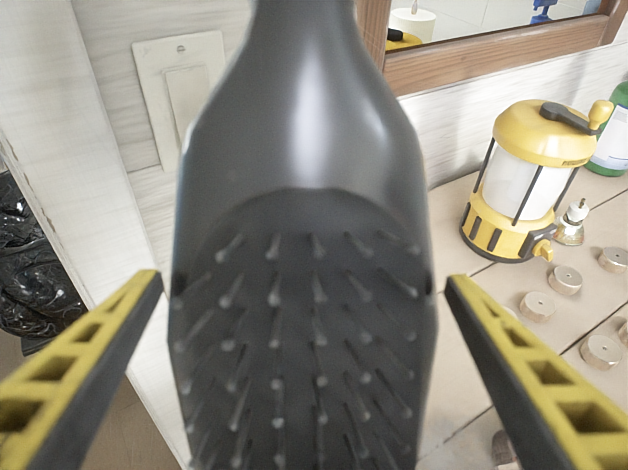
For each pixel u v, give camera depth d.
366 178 0.089
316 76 0.083
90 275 0.382
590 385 0.064
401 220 0.093
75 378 0.062
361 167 0.088
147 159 0.361
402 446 0.080
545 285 0.467
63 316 1.116
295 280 0.087
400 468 0.101
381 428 0.097
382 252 0.089
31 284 1.045
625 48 0.700
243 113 0.084
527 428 0.061
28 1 0.240
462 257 0.496
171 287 0.095
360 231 0.087
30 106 0.274
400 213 0.092
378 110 0.087
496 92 0.577
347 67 0.084
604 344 0.394
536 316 0.422
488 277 0.474
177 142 0.359
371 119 0.087
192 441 0.101
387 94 0.088
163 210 0.403
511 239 0.462
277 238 0.082
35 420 0.054
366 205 0.088
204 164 0.086
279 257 0.086
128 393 1.429
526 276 0.477
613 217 0.563
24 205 1.221
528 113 0.411
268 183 0.087
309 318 0.089
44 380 0.065
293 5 0.080
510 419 0.066
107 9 0.278
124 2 0.281
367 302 0.090
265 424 0.094
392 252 0.089
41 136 0.289
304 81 0.083
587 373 0.388
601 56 0.672
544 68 0.604
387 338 0.093
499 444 0.329
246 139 0.085
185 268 0.091
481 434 0.344
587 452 0.053
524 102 0.429
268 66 0.082
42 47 0.258
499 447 0.328
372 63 0.087
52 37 0.258
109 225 0.361
